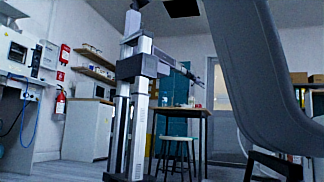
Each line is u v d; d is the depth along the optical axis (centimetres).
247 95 40.8
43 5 295.4
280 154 382.6
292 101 29.1
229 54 45.7
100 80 420.0
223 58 53.8
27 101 224.6
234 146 414.6
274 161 39.7
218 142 424.7
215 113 435.5
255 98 37.6
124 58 180.9
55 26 315.6
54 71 314.5
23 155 213.1
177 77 418.5
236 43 40.4
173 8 378.6
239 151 410.3
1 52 189.9
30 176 204.6
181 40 486.9
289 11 370.1
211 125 433.4
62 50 324.0
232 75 48.1
